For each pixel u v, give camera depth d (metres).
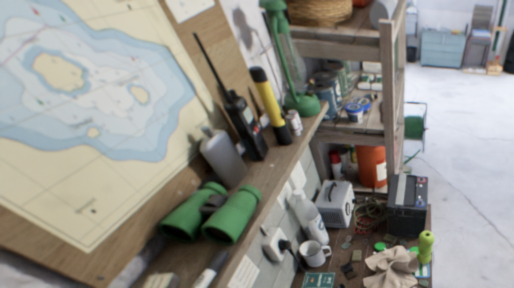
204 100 0.501
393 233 1.078
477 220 2.424
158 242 0.441
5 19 0.256
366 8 1.002
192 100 0.475
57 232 0.303
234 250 0.447
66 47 0.302
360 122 0.991
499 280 2.010
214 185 0.490
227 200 0.456
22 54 0.268
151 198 0.411
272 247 0.719
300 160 0.927
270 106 0.585
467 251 2.175
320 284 0.915
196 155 0.490
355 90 1.198
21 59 0.268
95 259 0.342
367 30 0.786
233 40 0.571
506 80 4.935
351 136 0.980
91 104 0.328
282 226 0.824
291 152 0.648
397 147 1.515
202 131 0.472
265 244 0.711
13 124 0.265
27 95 0.274
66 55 0.302
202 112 0.498
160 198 0.426
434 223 2.364
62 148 0.303
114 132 0.355
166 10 0.418
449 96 4.268
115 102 0.354
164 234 0.451
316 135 0.981
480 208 2.535
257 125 0.581
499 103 4.213
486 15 4.702
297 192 0.811
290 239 0.885
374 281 0.906
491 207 2.554
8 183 0.264
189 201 0.445
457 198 2.611
